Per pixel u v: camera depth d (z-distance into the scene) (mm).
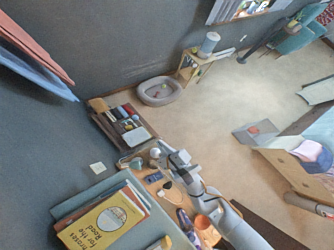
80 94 1331
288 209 1628
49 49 782
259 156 1782
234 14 1152
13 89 449
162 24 1011
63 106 748
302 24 2001
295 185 1607
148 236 262
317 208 1338
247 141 1625
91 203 243
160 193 687
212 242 692
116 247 247
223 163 1640
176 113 1725
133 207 234
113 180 280
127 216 228
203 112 1818
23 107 420
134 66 1330
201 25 1241
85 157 517
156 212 278
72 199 255
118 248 247
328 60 2955
